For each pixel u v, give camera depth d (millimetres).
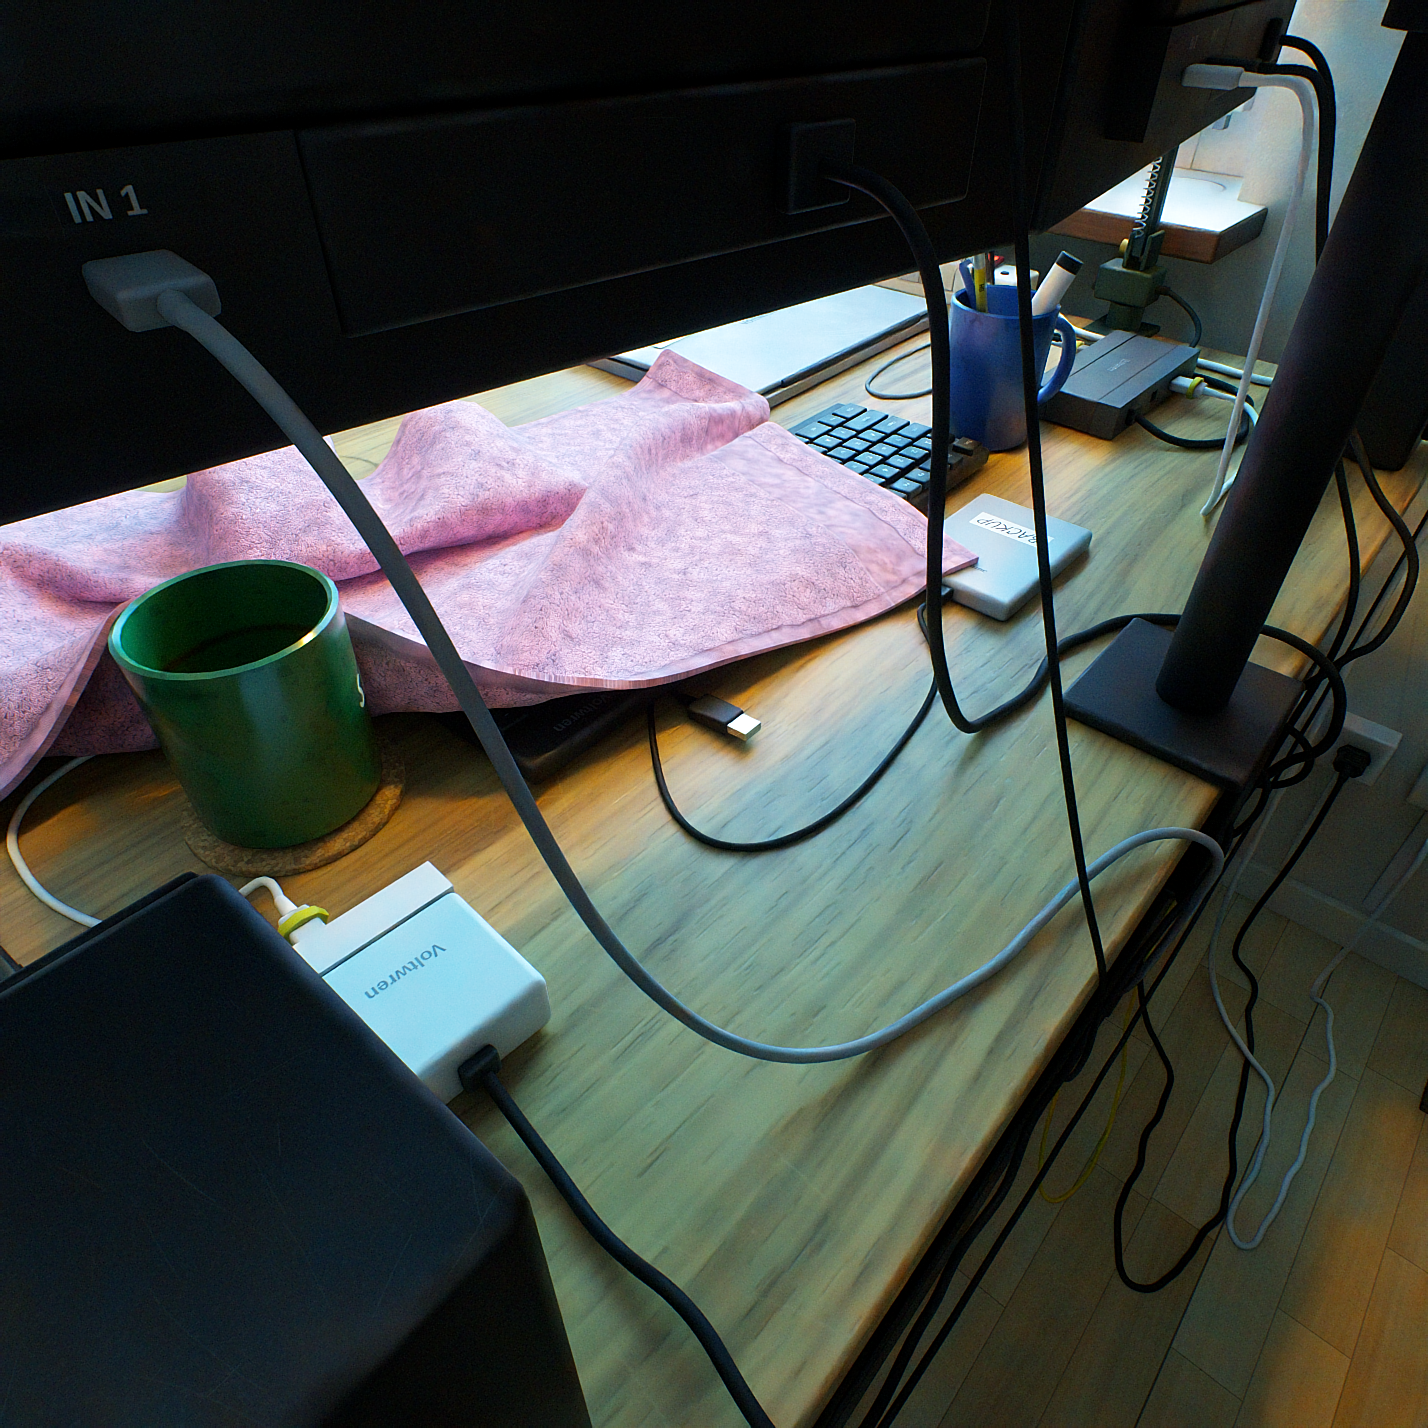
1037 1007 354
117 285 177
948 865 406
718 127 270
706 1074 331
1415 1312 939
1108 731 469
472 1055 315
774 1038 342
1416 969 1218
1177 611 557
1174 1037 1166
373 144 214
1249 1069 1135
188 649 398
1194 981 1228
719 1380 262
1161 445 733
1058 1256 973
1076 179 445
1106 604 562
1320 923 1276
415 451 629
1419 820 1129
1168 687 475
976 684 502
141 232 193
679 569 536
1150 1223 999
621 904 387
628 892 392
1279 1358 907
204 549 558
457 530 573
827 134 287
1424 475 702
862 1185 303
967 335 671
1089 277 1086
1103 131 454
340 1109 145
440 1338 132
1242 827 542
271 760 367
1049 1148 1058
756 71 273
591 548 508
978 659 519
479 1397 151
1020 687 500
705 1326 264
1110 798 438
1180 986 1222
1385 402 679
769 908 387
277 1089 147
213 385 233
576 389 800
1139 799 438
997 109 369
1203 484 683
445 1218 133
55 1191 135
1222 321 1019
